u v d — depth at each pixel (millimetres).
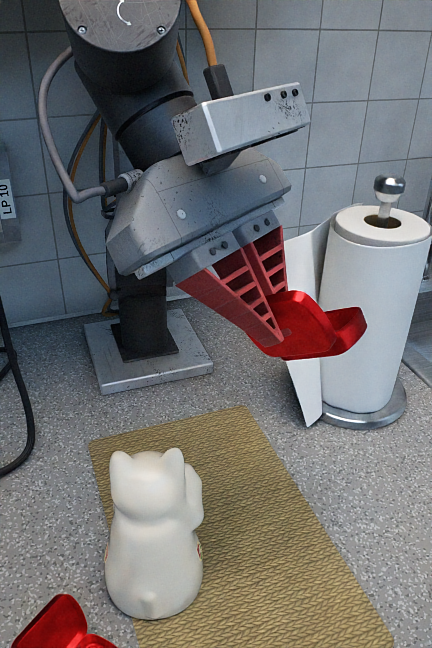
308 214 902
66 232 769
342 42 767
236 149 268
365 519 534
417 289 584
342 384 633
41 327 816
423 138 905
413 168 930
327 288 592
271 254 343
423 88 854
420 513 541
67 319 837
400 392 684
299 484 571
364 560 495
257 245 370
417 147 910
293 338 346
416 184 951
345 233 558
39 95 289
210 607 452
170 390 698
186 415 658
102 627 437
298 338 344
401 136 887
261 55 736
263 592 465
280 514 535
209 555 495
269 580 474
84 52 258
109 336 769
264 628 438
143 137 307
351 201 920
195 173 311
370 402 641
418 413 669
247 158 345
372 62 800
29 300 803
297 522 527
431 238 559
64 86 669
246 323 331
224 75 273
